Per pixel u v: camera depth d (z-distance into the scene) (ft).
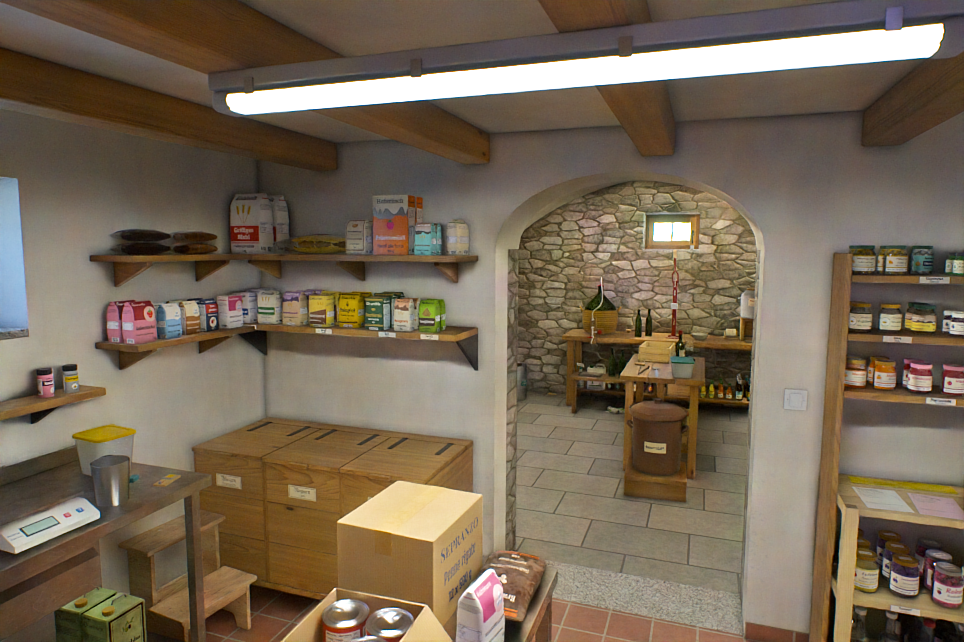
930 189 7.898
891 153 8.001
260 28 4.723
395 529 4.903
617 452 17.595
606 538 12.378
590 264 23.830
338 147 10.710
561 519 13.237
